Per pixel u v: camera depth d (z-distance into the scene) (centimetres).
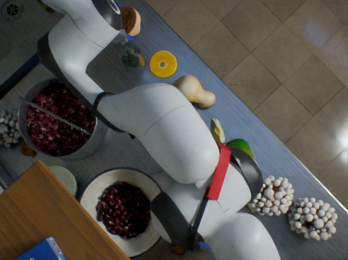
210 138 84.4
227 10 231.0
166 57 141.3
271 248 86.9
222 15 230.9
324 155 222.8
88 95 92.2
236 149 91.0
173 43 142.7
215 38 230.0
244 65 228.2
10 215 83.9
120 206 136.0
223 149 87.4
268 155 138.5
